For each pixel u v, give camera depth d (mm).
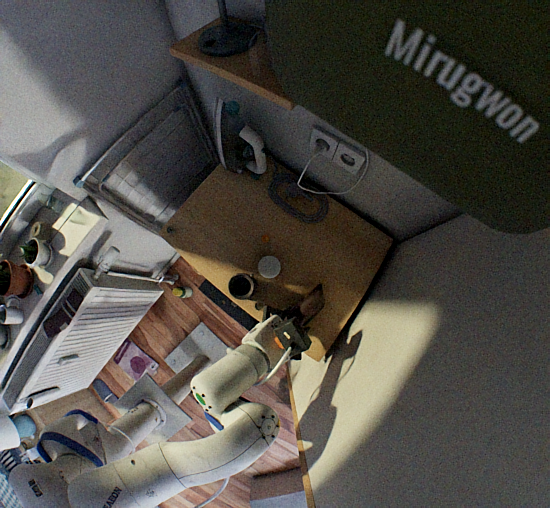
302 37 105
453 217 440
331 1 79
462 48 60
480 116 74
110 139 590
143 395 550
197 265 630
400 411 201
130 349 1147
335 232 666
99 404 949
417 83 84
